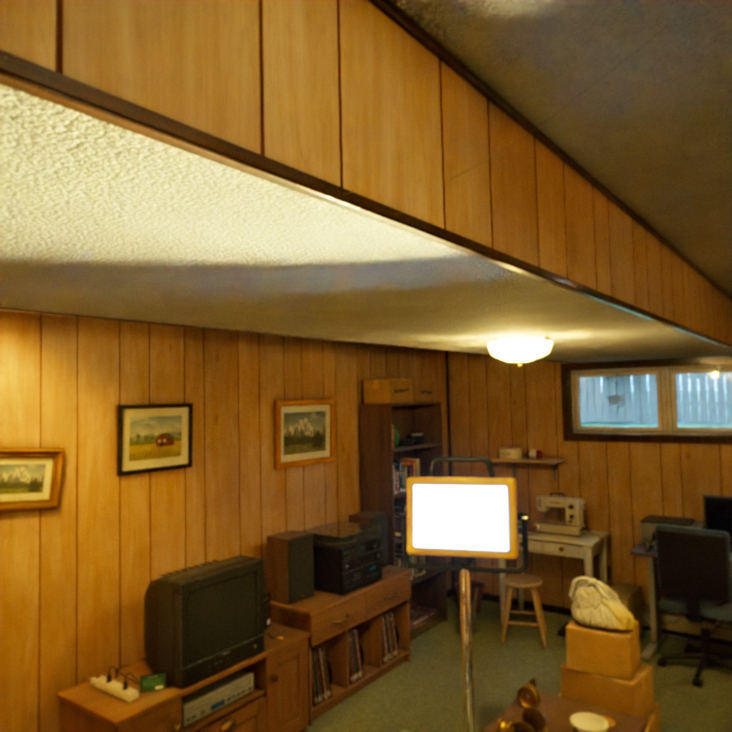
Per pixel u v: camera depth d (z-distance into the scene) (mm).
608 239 1797
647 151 1509
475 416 5891
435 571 5178
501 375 5750
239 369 3962
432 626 5104
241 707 3269
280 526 4183
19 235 946
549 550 4942
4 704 2773
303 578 3851
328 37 808
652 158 1555
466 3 924
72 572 3045
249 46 695
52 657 2949
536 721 2610
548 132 1386
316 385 4542
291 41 751
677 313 2548
